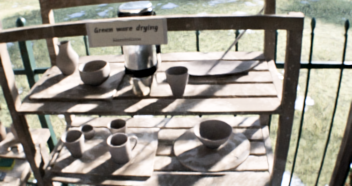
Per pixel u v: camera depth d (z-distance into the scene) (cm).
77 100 110.3
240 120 150.7
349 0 697.9
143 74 105.2
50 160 135.2
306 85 160.5
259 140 138.6
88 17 644.9
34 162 119.0
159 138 143.0
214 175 121.5
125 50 103.2
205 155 129.8
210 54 136.2
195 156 129.7
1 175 133.6
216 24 86.7
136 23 87.9
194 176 121.7
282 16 83.9
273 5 121.9
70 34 91.3
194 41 479.8
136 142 130.9
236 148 132.1
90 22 89.1
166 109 102.7
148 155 131.8
